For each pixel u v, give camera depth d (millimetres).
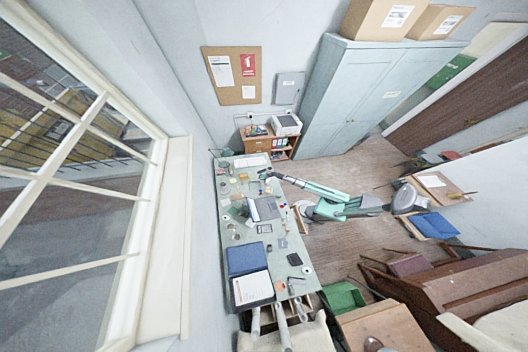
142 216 735
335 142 2259
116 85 712
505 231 1437
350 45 946
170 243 688
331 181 2430
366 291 1573
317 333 916
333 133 1986
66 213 1756
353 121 1740
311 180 2429
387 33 957
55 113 1848
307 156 2574
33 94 425
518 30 1517
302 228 1218
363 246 1843
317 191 1109
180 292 583
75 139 504
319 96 1380
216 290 916
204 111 1629
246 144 1911
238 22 979
